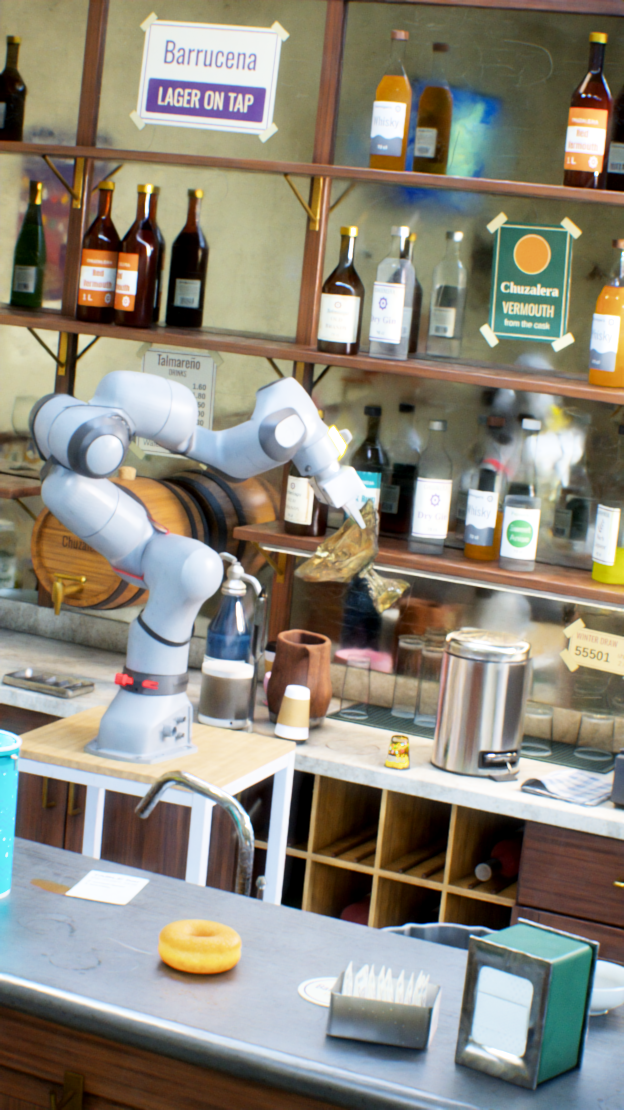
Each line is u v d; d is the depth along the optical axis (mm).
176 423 3769
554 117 4375
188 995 2338
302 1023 2287
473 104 4452
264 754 3981
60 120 4909
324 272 4642
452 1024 2322
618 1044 2299
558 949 2177
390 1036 2240
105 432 3643
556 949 2177
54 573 4505
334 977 2439
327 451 3995
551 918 4002
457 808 4105
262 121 4675
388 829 4199
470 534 4412
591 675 4449
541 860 4003
